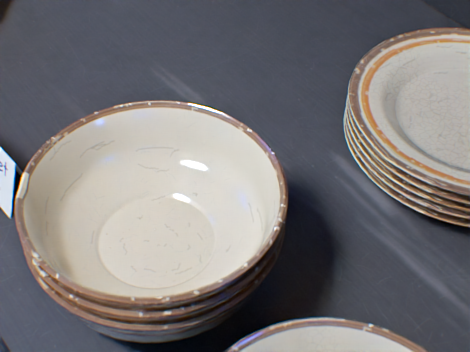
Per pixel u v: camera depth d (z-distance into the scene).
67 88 0.609
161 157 0.495
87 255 0.448
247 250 0.443
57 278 0.385
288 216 0.517
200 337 0.450
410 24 0.678
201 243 0.461
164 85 0.613
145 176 0.490
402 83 0.563
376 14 0.688
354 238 0.504
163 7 0.692
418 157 0.496
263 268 0.416
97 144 0.481
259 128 0.579
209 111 0.477
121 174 0.488
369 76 0.554
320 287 0.476
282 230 0.424
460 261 0.492
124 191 0.484
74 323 0.455
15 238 0.500
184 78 0.620
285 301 0.468
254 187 0.466
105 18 0.678
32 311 0.461
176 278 0.442
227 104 0.598
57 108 0.592
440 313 0.463
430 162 0.493
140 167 0.492
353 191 0.534
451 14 0.681
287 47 0.651
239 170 0.477
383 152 0.498
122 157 0.491
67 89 0.608
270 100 0.602
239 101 0.600
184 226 0.470
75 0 0.698
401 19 0.683
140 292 0.430
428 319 0.460
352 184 0.539
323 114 0.591
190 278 0.442
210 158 0.489
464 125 0.534
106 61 0.635
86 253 0.448
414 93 0.558
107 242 0.460
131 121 0.484
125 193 0.484
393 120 0.530
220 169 0.485
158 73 0.624
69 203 0.466
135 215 0.476
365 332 0.396
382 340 0.394
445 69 0.578
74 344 0.445
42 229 0.438
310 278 0.481
